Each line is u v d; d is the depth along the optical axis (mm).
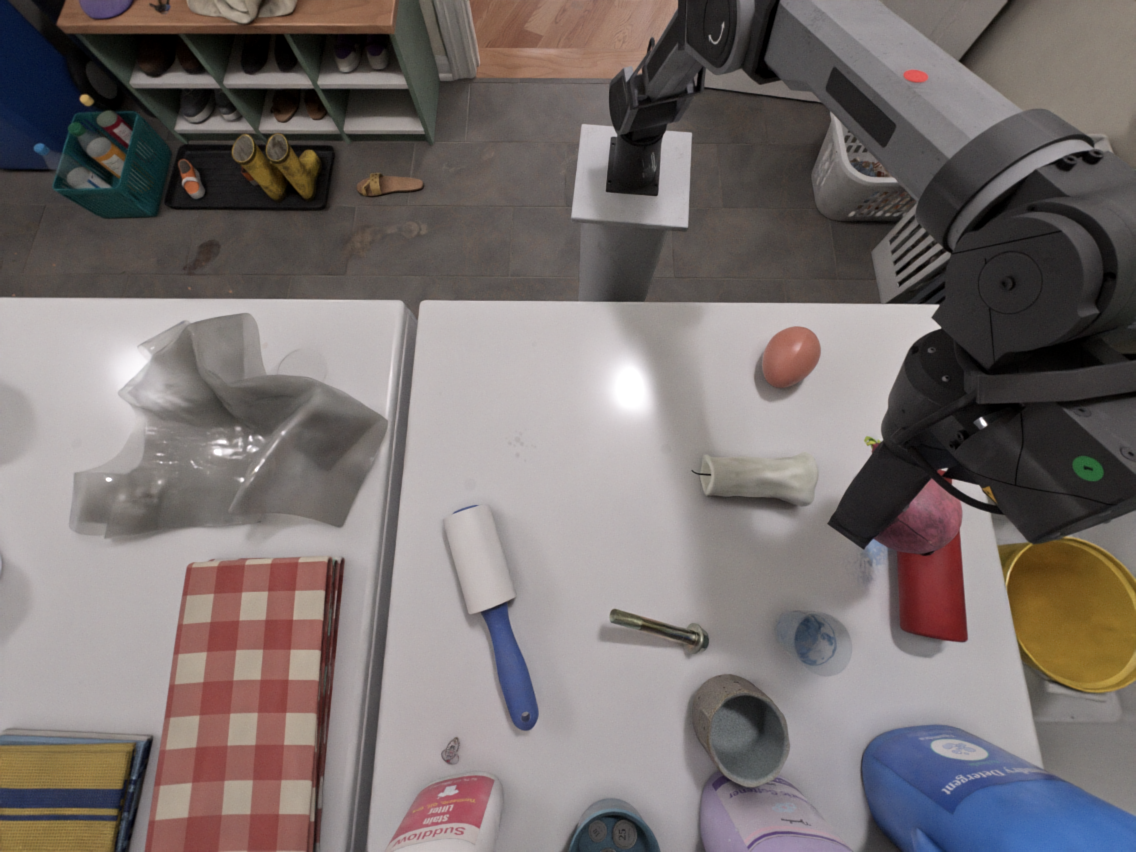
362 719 487
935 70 232
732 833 381
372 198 1792
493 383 566
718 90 1921
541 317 588
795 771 462
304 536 521
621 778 461
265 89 1830
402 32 1507
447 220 1767
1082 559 758
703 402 559
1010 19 1574
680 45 408
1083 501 194
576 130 1871
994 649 490
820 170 1718
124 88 1764
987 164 197
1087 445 188
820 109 1896
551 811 454
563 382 566
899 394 275
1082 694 683
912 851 394
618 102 565
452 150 1848
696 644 471
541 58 1959
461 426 552
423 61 1721
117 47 1566
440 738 471
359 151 1848
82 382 567
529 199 1789
